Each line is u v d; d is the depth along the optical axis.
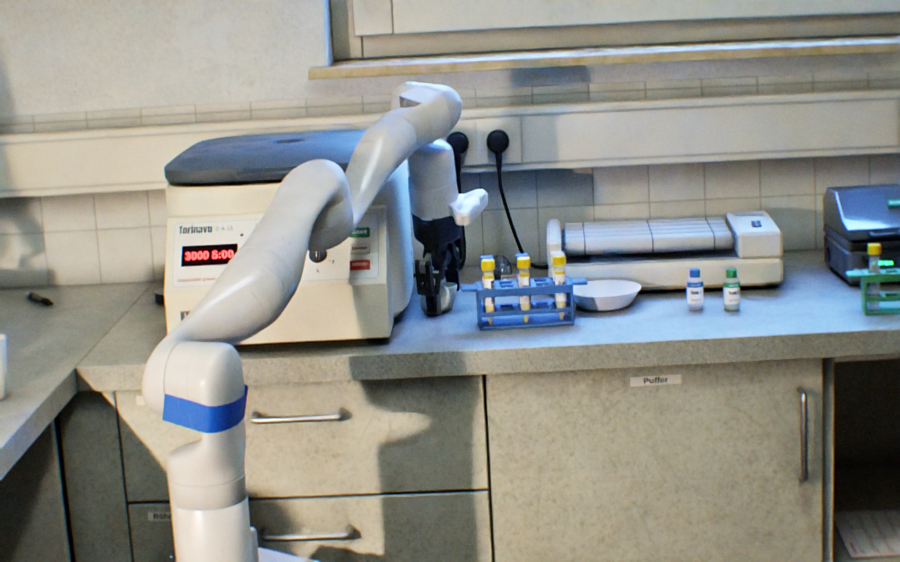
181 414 1.928
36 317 2.810
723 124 2.926
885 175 2.990
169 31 2.982
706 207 3.009
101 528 2.530
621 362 2.437
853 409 3.051
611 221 2.882
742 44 2.987
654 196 3.008
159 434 2.498
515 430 2.482
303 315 2.477
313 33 2.976
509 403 2.474
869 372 3.037
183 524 1.961
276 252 2.125
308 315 2.477
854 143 2.925
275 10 2.970
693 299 2.598
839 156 2.985
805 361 2.451
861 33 3.069
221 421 1.929
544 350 2.436
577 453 2.486
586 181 3.006
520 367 2.442
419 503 2.507
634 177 3.003
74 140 2.961
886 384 3.041
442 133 2.512
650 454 2.484
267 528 2.520
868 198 2.740
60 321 2.770
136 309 2.832
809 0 3.039
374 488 2.505
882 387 3.042
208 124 2.952
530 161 2.947
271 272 2.096
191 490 1.945
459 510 2.508
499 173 2.924
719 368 2.456
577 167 2.949
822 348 2.425
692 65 2.969
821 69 2.964
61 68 2.999
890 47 2.913
